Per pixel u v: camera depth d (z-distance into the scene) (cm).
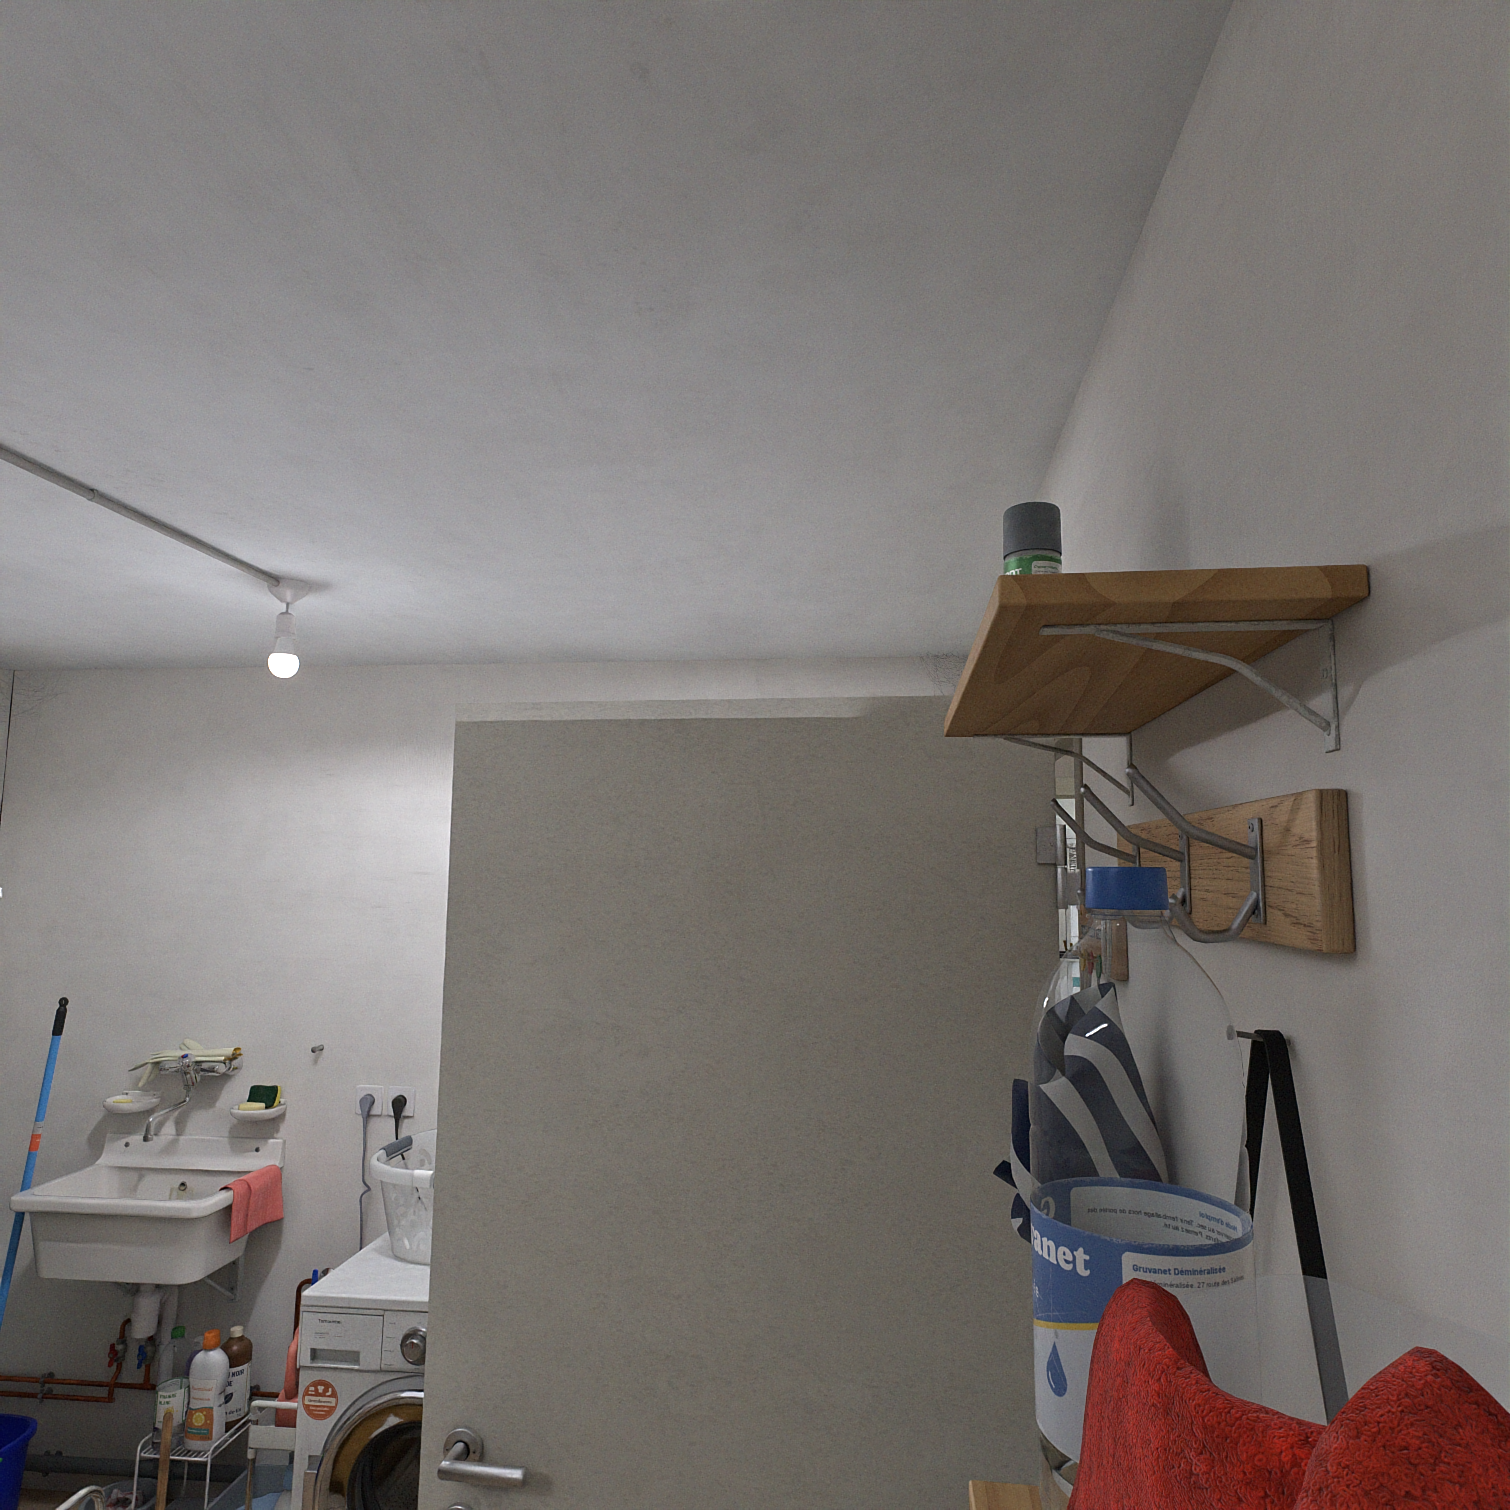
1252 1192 69.9
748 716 145.5
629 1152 141.3
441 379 135.4
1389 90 52.9
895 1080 136.9
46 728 338.2
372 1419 230.3
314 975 317.3
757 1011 140.7
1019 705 90.3
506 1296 141.7
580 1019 144.4
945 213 100.5
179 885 326.2
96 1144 320.0
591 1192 141.5
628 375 133.6
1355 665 56.3
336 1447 230.3
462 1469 133.9
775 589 233.9
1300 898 59.3
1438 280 48.1
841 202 99.0
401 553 210.2
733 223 102.3
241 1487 285.4
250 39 80.8
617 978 144.2
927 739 141.3
